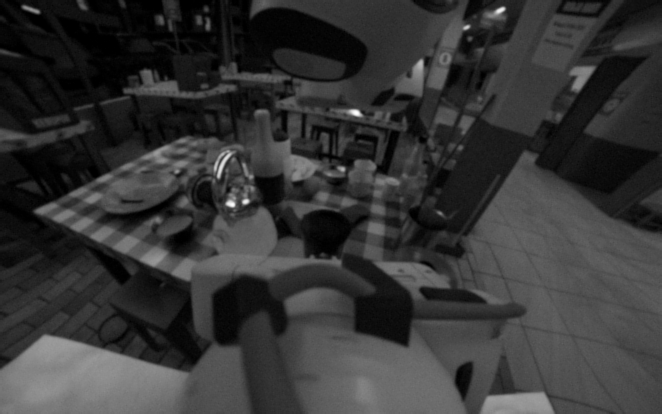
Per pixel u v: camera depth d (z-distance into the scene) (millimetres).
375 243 567
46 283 975
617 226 2414
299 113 4490
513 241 1834
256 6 146
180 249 470
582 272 1593
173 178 650
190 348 684
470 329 74
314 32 150
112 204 532
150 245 464
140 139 2640
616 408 831
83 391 308
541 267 1594
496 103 1230
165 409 316
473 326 74
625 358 1020
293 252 506
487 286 1390
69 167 1202
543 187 3078
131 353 823
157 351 849
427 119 3595
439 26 138
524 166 3802
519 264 1597
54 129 971
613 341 1097
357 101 282
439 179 2072
